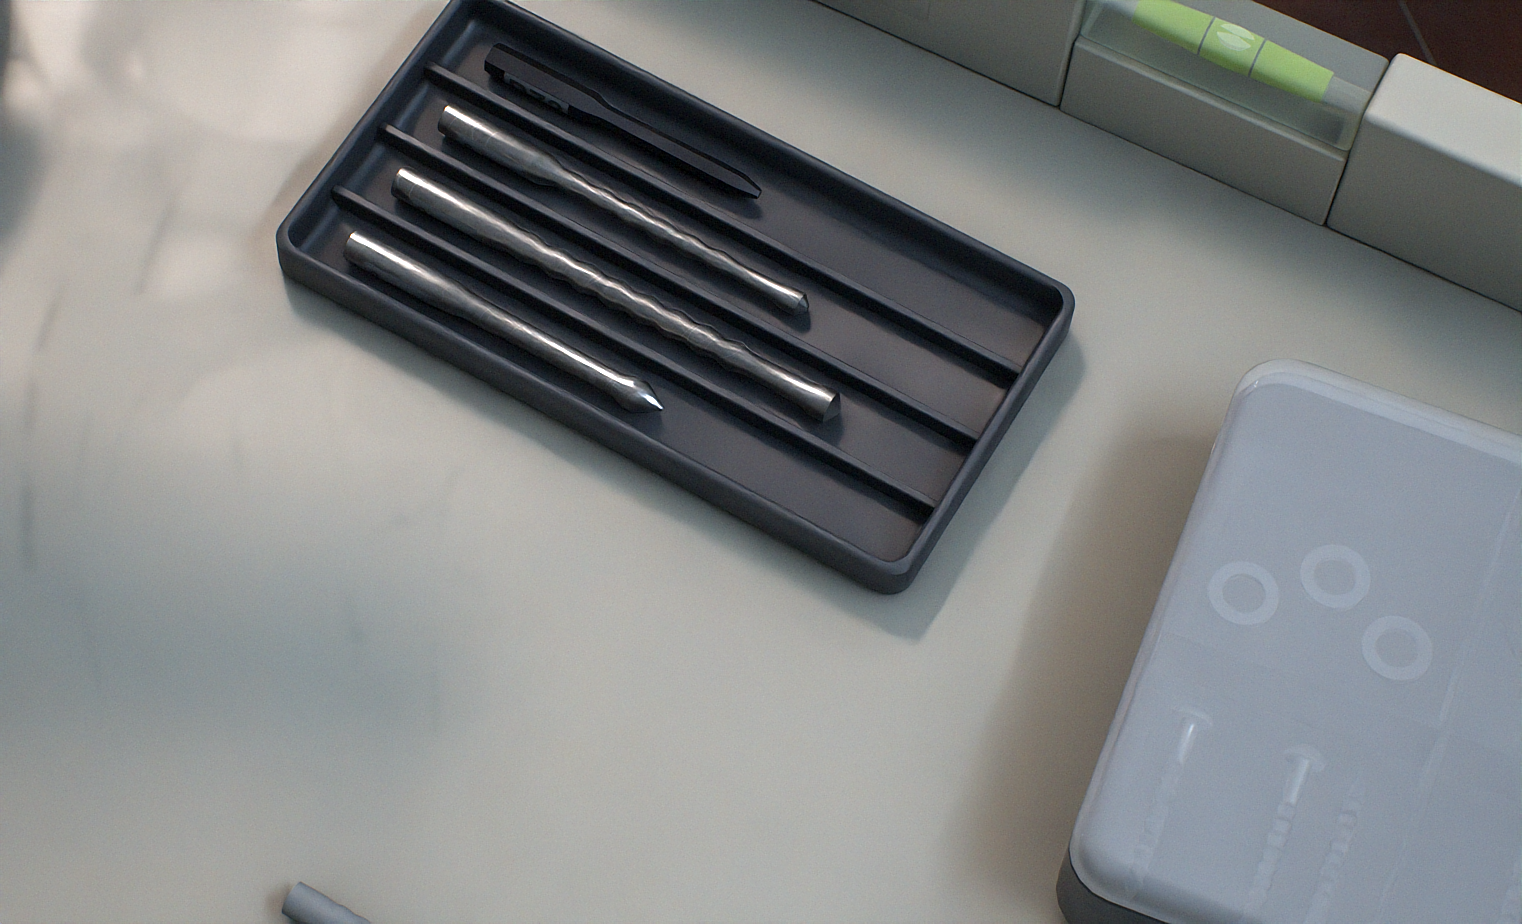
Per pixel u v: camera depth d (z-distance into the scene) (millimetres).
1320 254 873
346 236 860
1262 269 870
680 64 890
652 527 831
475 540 828
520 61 875
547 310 850
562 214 866
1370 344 862
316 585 821
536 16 878
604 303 850
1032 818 802
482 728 807
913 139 883
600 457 839
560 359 840
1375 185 852
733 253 863
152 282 856
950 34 883
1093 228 873
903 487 829
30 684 807
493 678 812
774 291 852
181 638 814
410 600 820
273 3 894
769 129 883
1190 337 861
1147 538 835
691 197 862
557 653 816
